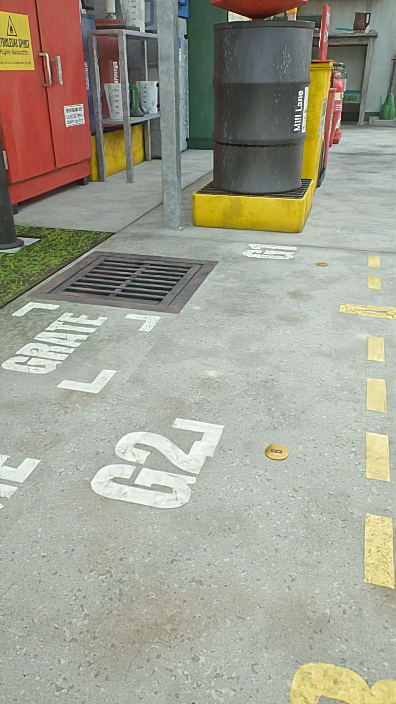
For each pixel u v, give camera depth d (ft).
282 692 1.810
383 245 6.318
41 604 2.113
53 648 1.953
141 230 6.967
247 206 6.801
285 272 5.509
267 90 6.299
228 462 2.866
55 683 1.841
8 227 6.317
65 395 3.463
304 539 2.396
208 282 5.267
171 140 6.480
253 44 6.102
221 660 1.909
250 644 1.961
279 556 2.313
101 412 3.289
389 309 4.646
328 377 3.643
